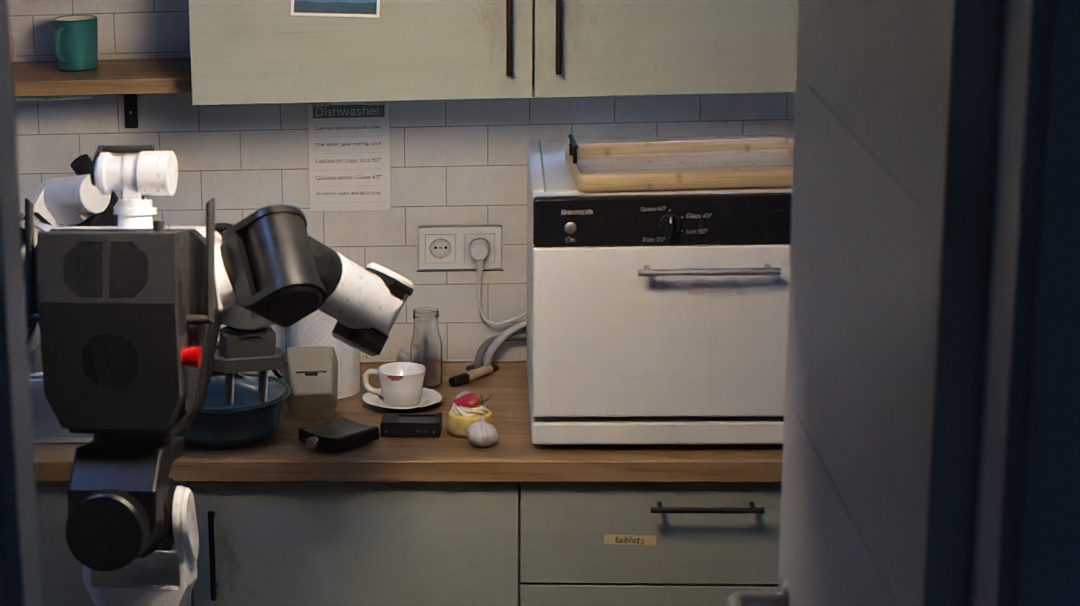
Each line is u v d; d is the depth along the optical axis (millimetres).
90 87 4567
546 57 4319
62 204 4215
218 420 4356
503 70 4336
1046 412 2112
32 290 3751
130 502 3651
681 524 4269
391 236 4798
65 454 4412
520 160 4719
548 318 4220
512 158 4720
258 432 4385
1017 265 2093
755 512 4204
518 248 4769
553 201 4159
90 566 3663
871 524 2619
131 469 3714
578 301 4205
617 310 4199
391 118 4732
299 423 4519
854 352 2703
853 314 2706
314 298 3710
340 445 4337
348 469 4305
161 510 3728
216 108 4774
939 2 2265
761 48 4263
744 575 4279
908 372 2422
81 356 3675
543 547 4316
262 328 4172
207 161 4807
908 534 2431
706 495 4248
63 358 3682
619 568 4308
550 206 4162
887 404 2527
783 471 3207
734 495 4241
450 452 4319
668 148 4401
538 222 4172
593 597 4330
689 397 4225
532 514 4302
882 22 2527
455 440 4381
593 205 4151
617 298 4194
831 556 2862
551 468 4253
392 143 4745
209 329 3750
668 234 4125
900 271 2454
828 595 2885
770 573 4271
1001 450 2155
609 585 4321
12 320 2262
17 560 2302
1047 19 2032
